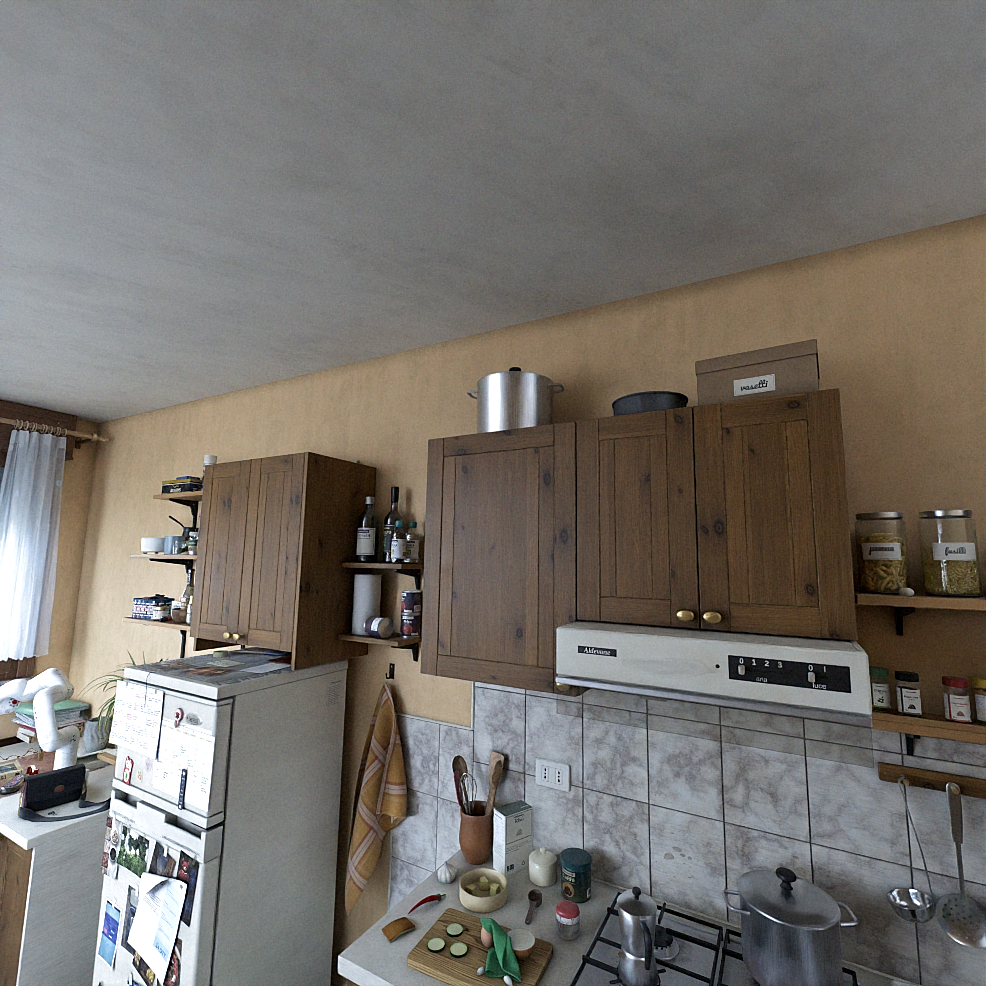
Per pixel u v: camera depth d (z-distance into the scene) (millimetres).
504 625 1423
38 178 1206
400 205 1278
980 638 1184
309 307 1808
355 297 1733
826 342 1409
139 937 1577
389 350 2170
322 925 1847
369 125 1043
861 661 912
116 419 3341
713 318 1565
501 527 1466
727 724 1407
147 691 1723
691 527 1212
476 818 1589
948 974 1137
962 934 1109
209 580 2059
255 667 1819
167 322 1943
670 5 809
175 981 1485
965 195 1212
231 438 2700
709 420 1221
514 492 1459
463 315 1848
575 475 1373
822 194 1216
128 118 1036
